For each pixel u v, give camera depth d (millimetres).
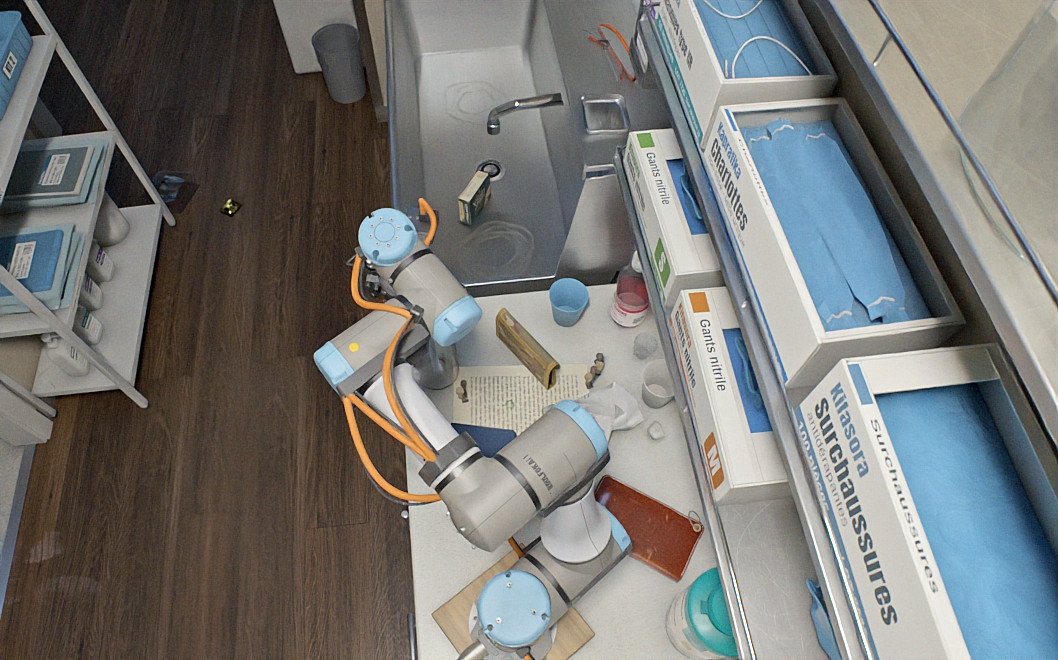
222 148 2720
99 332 2115
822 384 485
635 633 1013
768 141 605
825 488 493
